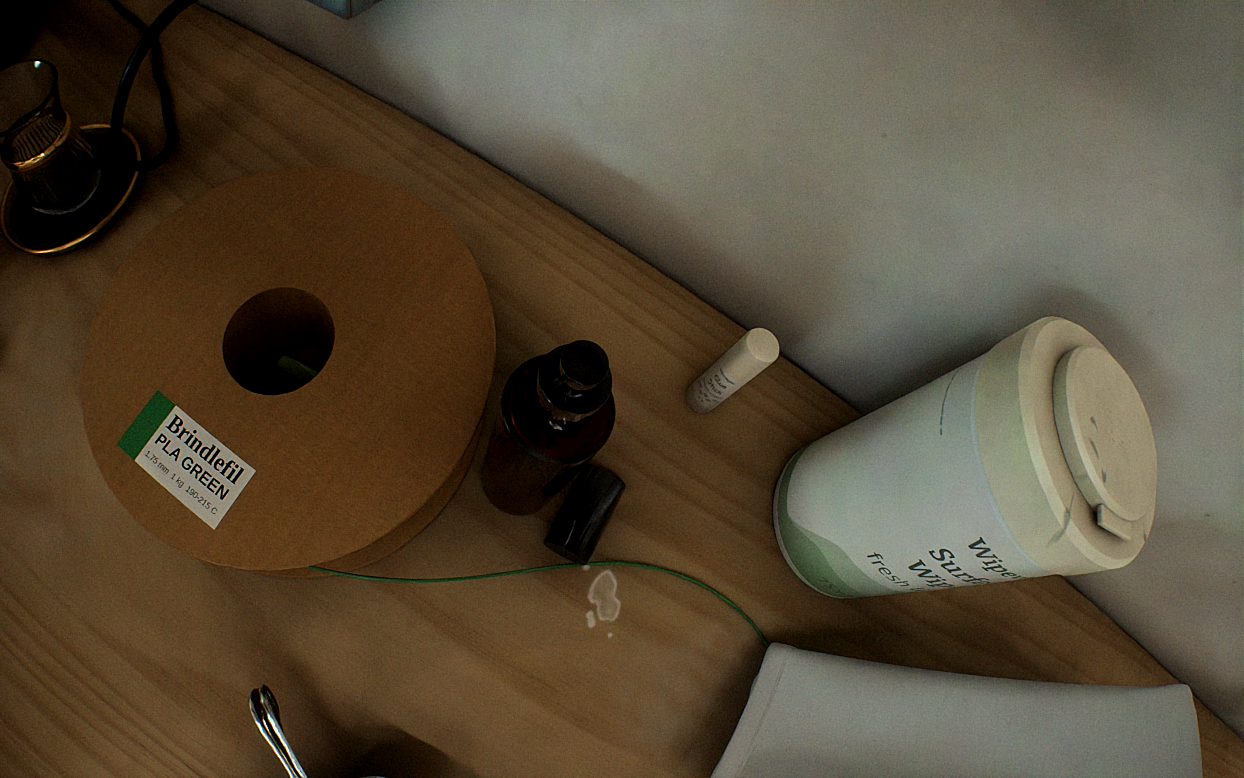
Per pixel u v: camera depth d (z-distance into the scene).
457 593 0.282
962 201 0.234
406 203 0.269
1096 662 0.400
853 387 0.384
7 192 0.247
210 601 0.242
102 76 0.302
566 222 0.371
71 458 0.236
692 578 0.321
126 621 0.224
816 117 0.241
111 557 0.230
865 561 0.276
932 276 0.277
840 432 0.315
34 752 0.183
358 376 0.236
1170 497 0.286
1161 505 0.296
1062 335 0.200
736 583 0.327
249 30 0.358
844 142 0.244
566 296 0.354
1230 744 0.444
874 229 0.275
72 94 0.290
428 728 0.256
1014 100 0.184
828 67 0.217
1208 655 0.382
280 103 0.338
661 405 0.349
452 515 0.294
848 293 0.319
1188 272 0.187
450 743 0.257
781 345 0.388
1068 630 0.399
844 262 0.303
